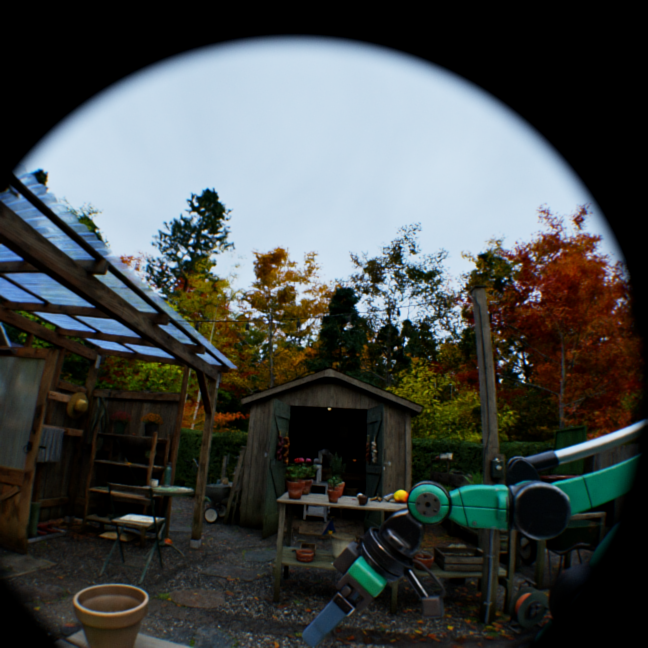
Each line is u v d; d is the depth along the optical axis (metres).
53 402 3.487
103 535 3.319
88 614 0.373
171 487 3.267
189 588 2.366
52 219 1.390
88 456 3.960
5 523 2.432
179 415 3.826
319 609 2.199
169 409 3.959
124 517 2.631
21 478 2.521
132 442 3.922
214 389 3.844
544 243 24.423
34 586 1.865
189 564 2.905
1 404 2.674
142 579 2.338
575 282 12.603
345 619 2.052
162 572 2.630
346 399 4.868
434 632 1.857
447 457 5.175
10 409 2.669
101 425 3.877
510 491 0.270
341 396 4.889
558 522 0.234
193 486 7.282
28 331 3.097
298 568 3.063
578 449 0.287
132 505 3.729
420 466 6.722
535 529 0.241
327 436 6.719
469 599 2.346
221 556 3.234
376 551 0.293
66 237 1.606
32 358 2.789
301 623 1.972
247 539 4.008
